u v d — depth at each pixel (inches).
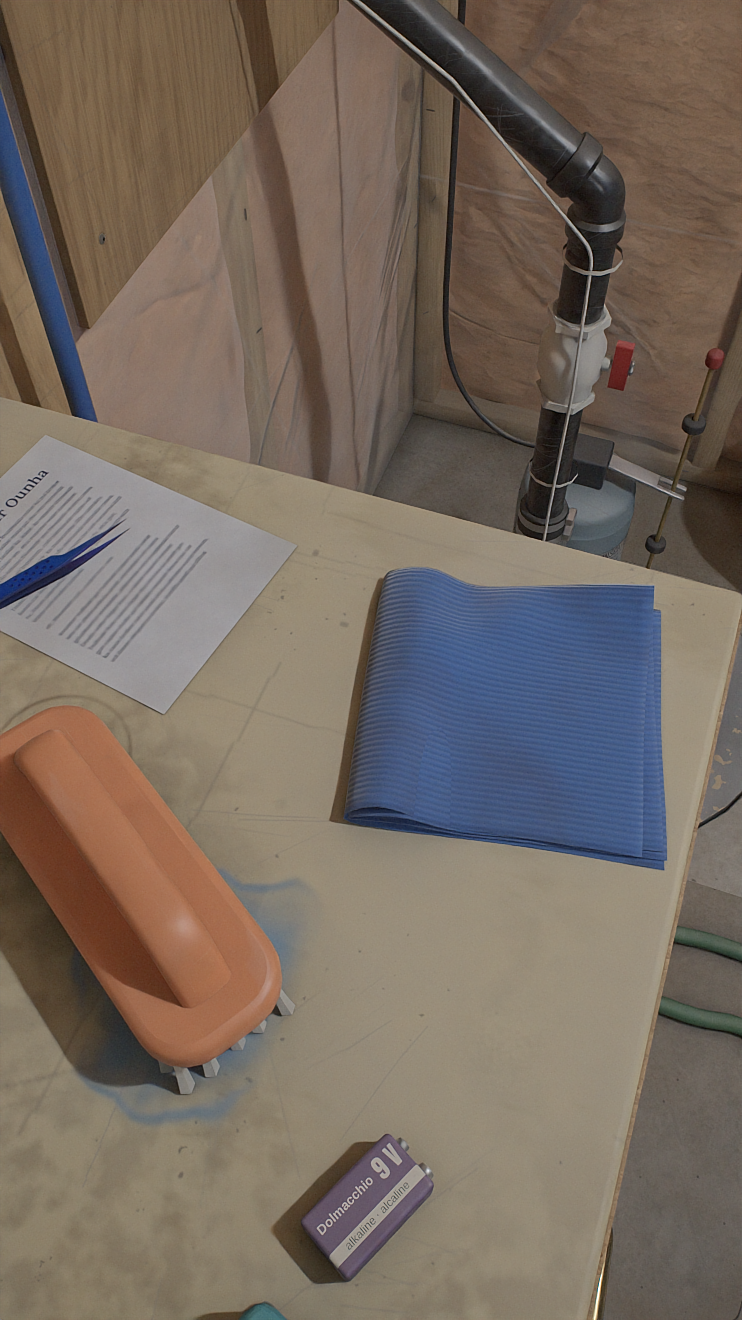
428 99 56.33
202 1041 15.98
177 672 21.75
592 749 20.52
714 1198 47.00
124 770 18.52
